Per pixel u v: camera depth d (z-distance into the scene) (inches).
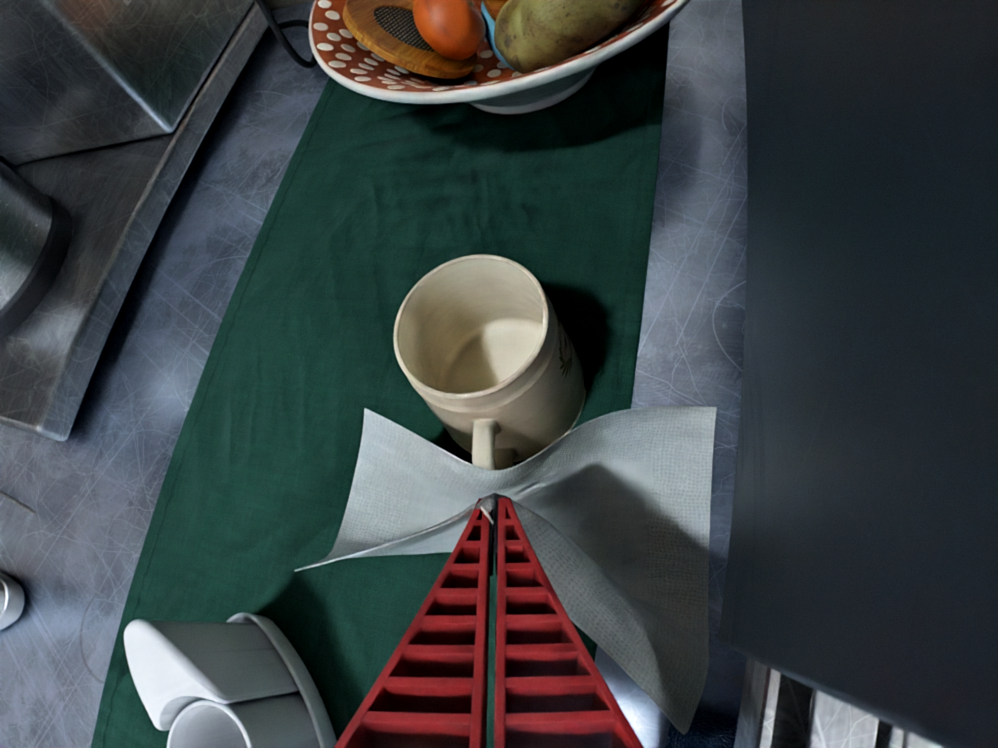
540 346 9.35
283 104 19.31
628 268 13.18
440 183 15.68
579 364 11.83
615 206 13.92
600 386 12.15
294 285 15.66
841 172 3.45
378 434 10.22
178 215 18.49
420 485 10.86
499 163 15.42
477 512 7.58
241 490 13.60
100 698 12.46
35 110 17.12
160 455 14.75
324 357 14.44
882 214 2.63
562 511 11.42
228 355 15.35
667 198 13.68
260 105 19.70
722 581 10.23
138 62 15.74
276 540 12.85
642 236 13.41
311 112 18.64
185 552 13.36
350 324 14.62
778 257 5.96
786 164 5.67
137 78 15.84
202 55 18.12
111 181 17.88
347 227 15.97
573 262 13.61
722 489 10.86
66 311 15.83
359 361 14.09
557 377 10.37
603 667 10.20
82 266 16.46
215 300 16.36
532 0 10.79
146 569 13.46
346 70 13.10
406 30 14.50
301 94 19.25
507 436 10.82
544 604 6.37
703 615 9.79
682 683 7.58
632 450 11.26
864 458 2.66
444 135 16.37
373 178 16.46
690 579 10.32
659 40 15.82
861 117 2.98
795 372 4.61
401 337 10.32
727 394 11.53
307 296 15.36
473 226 14.80
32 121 17.75
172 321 16.55
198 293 16.69
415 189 15.82
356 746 4.90
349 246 15.66
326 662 11.46
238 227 17.33
